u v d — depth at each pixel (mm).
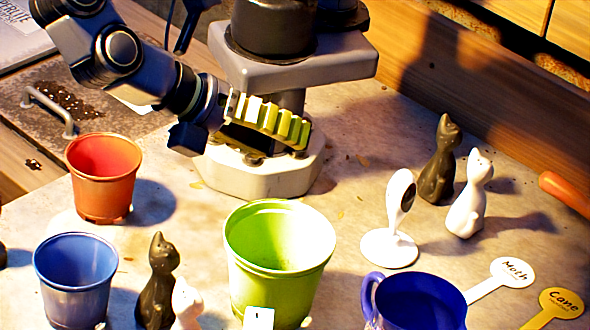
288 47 1425
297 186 1522
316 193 1546
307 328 1352
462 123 1689
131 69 968
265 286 1283
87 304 1275
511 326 1388
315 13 1436
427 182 1539
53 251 1311
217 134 1071
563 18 1540
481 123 1665
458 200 1494
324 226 1337
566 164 1591
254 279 1282
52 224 1445
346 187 1563
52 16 961
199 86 1014
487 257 1481
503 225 1534
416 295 1281
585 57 1540
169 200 1504
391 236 1453
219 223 1479
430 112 1720
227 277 1404
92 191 1415
